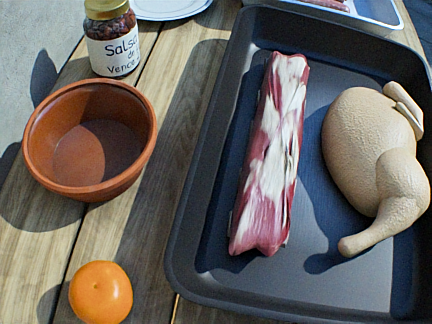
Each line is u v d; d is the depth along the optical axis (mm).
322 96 477
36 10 380
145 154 343
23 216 356
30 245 341
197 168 344
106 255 345
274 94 413
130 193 383
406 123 385
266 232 331
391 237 377
